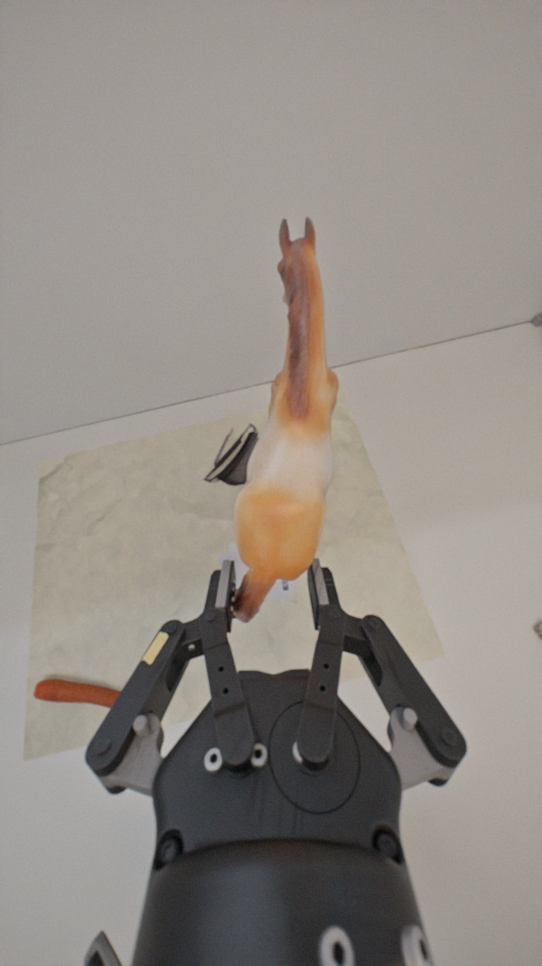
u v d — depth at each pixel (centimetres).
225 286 43.1
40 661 47.6
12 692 46.3
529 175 38.8
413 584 47.7
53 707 45.2
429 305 54.3
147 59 24.8
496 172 37.7
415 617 46.0
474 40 27.7
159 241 36.4
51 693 43.4
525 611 45.3
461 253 46.5
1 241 33.2
